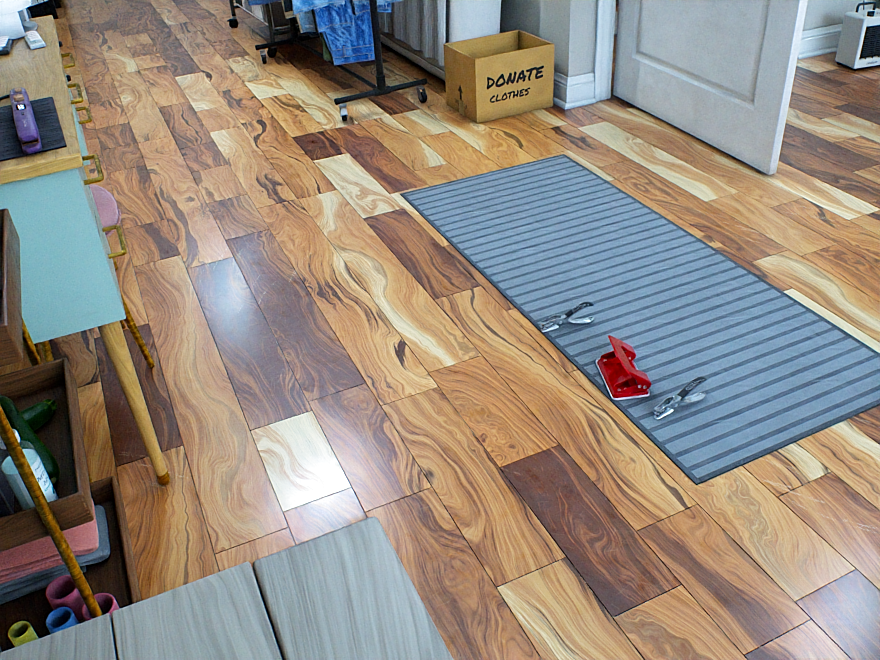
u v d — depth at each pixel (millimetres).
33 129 1247
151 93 3971
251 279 2399
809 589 1402
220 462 1753
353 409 1878
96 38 4993
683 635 1343
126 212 2837
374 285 2332
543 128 3283
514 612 1400
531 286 2277
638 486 1629
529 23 3574
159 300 2328
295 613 366
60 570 1353
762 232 2472
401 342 2090
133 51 4668
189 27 5072
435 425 1817
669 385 1884
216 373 2021
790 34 2518
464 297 2253
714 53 2871
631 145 3090
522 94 3395
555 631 1364
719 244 2424
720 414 1790
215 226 2704
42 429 1264
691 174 2846
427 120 3429
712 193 2712
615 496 1611
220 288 2365
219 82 4053
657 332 2061
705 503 1581
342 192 2872
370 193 2852
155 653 352
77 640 359
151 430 1619
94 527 1393
